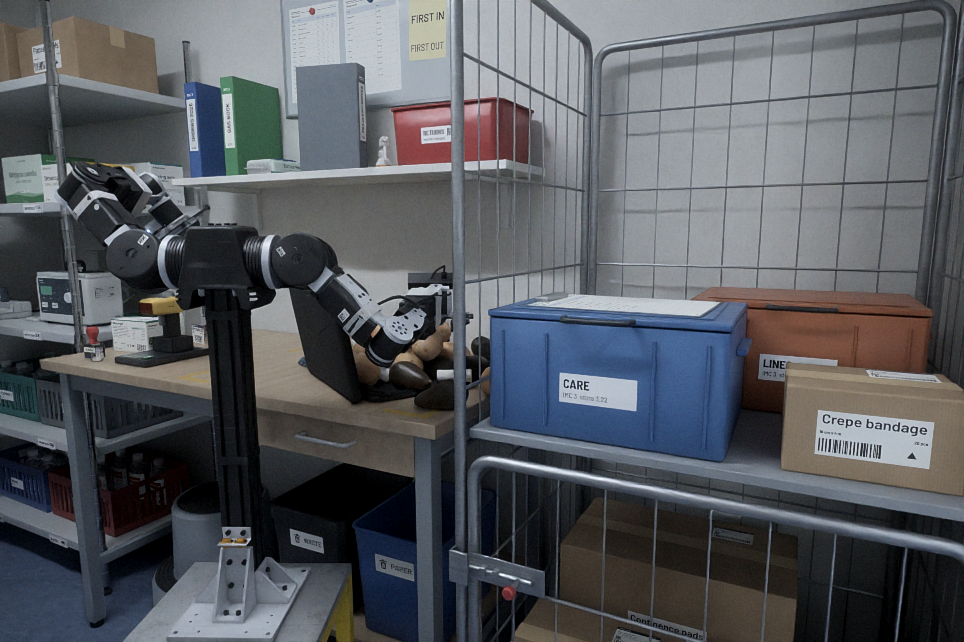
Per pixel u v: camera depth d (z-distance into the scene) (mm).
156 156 2470
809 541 1549
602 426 1013
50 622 1961
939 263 1294
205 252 1117
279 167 1941
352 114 1824
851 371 970
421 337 1252
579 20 1631
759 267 1461
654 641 1281
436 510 1270
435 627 1300
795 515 860
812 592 1562
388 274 2029
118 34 2069
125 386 1687
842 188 1364
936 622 1400
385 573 1481
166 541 2469
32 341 2789
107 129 2588
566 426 1042
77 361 1769
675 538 1475
